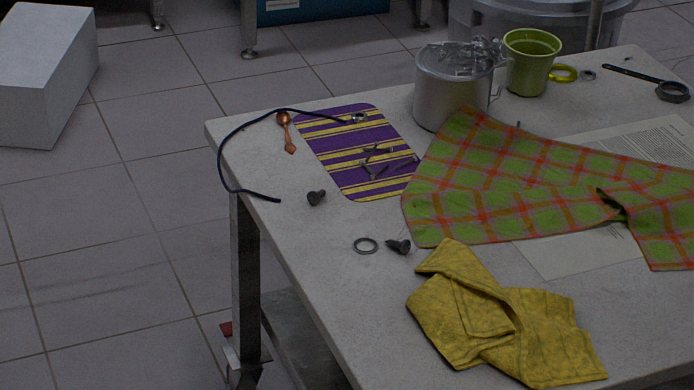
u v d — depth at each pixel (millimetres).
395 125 1793
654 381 1374
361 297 1453
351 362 1356
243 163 1690
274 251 1549
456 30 2597
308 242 1541
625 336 1413
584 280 1499
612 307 1457
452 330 1380
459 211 1601
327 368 1846
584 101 1878
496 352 1354
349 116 1807
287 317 1942
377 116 1810
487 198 1610
